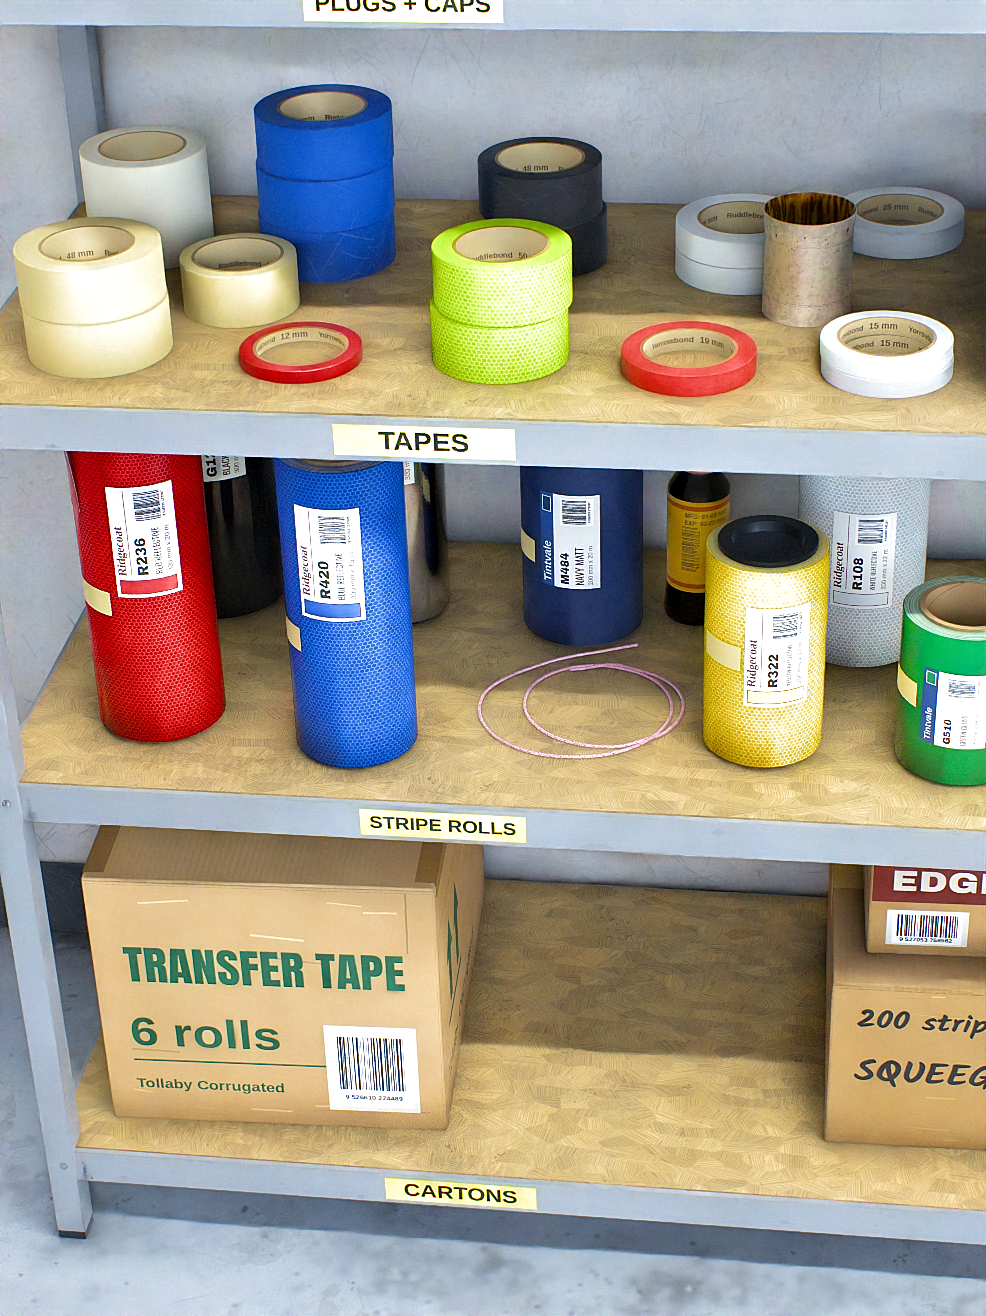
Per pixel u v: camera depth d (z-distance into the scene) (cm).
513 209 224.0
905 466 199.5
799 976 270.6
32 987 239.9
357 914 238.1
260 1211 259.4
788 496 258.9
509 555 261.9
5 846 231.4
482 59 239.2
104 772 229.1
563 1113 253.0
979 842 217.1
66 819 229.1
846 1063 242.7
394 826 224.5
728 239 220.6
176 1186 251.3
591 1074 257.9
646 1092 255.3
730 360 206.3
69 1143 249.9
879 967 239.5
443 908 243.6
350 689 223.4
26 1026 242.6
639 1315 245.3
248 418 205.2
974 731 219.1
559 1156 247.6
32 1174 265.2
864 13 181.3
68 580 276.1
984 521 257.4
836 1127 247.0
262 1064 249.0
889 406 202.2
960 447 198.0
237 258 225.9
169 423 206.4
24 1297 250.0
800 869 283.0
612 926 279.2
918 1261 250.4
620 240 234.6
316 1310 247.3
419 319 220.2
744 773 225.6
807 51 234.6
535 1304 247.0
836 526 232.6
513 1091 256.1
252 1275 251.6
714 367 205.2
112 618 226.1
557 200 223.1
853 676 239.2
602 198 244.9
